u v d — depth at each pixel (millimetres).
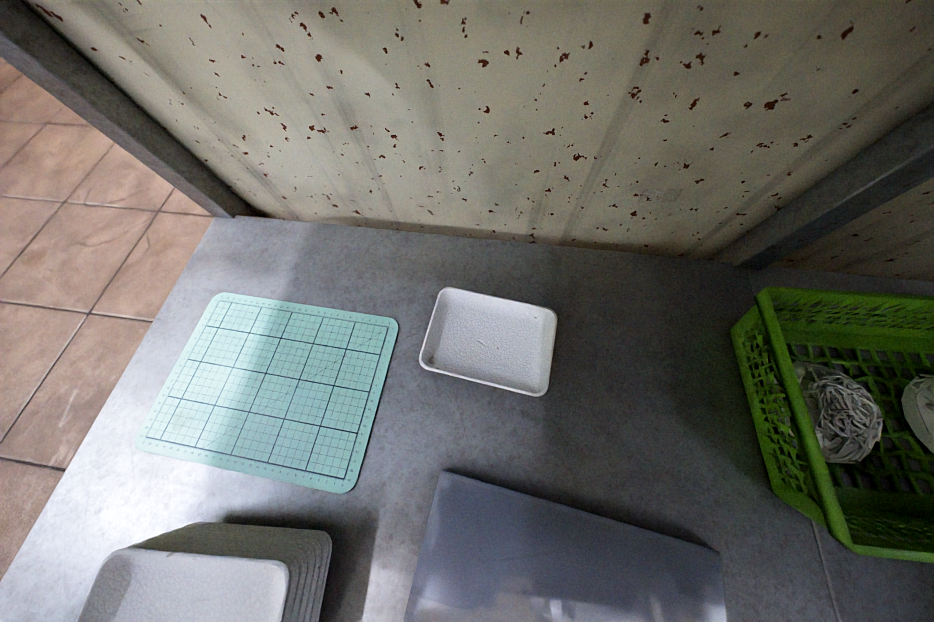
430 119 328
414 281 449
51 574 322
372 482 346
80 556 328
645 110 288
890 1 200
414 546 321
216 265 473
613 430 359
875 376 371
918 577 297
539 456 351
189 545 268
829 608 290
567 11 228
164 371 407
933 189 323
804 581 299
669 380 380
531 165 367
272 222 504
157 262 736
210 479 353
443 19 243
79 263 743
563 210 434
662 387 377
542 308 402
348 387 388
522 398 377
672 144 316
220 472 356
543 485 339
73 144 920
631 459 346
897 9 203
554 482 340
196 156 435
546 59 259
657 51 243
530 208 440
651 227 442
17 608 312
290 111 343
